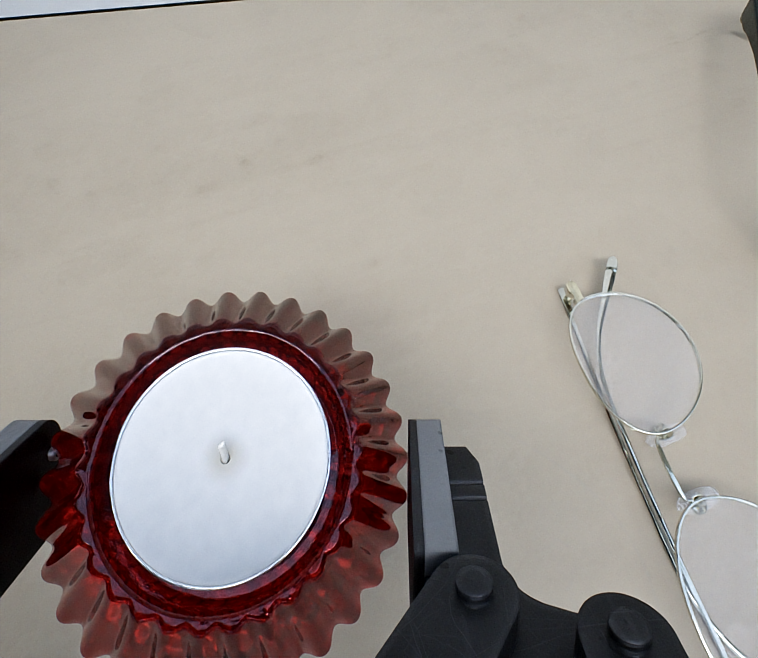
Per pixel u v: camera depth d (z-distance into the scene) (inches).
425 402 7.51
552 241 8.72
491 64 10.75
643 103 10.13
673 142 9.65
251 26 11.51
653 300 8.17
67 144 10.02
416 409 7.47
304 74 10.76
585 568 6.49
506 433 7.28
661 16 11.32
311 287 8.43
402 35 11.24
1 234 9.08
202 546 3.62
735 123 9.83
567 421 7.33
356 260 8.65
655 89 10.30
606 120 9.95
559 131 9.85
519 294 8.28
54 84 10.81
